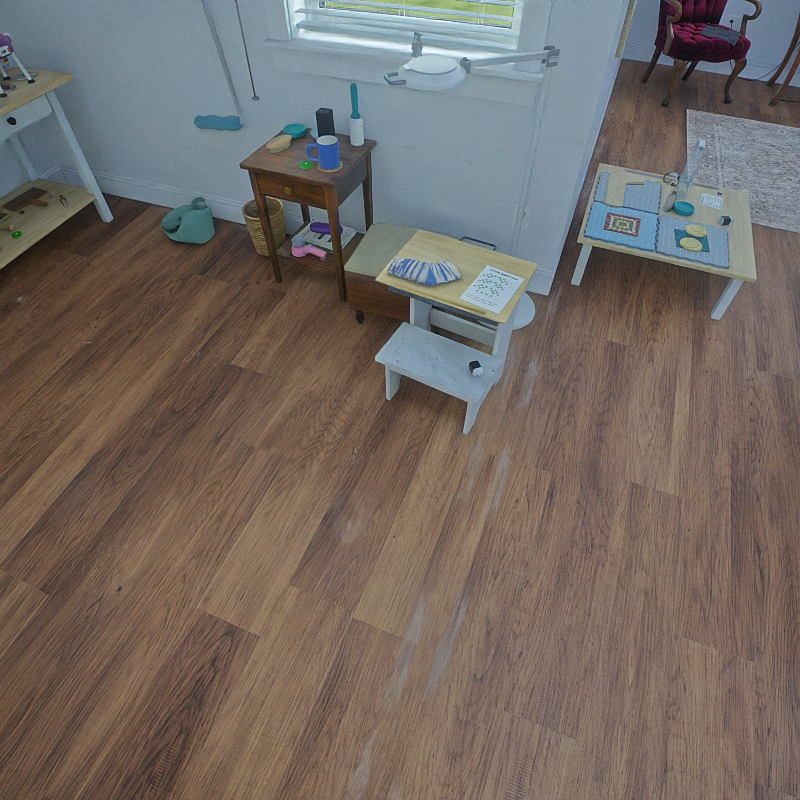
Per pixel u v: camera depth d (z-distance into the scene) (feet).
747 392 6.603
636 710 4.383
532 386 6.682
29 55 8.005
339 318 7.504
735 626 4.803
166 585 5.094
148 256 8.491
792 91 12.969
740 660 4.614
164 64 7.274
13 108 6.780
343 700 4.460
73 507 5.629
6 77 7.288
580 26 5.169
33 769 4.108
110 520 5.533
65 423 6.351
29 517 5.551
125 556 5.280
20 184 9.125
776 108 12.249
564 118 5.898
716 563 5.193
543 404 6.497
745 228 7.432
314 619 4.892
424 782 4.082
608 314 7.534
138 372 6.875
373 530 5.459
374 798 4.016
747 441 6.125
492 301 4.986
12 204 8.483
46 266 8.366
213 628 4.839
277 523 5.512
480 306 4.941
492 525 5.485
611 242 7.177
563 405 6.486
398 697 4.474
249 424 6.329
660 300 7.728
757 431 6.215
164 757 4.183
